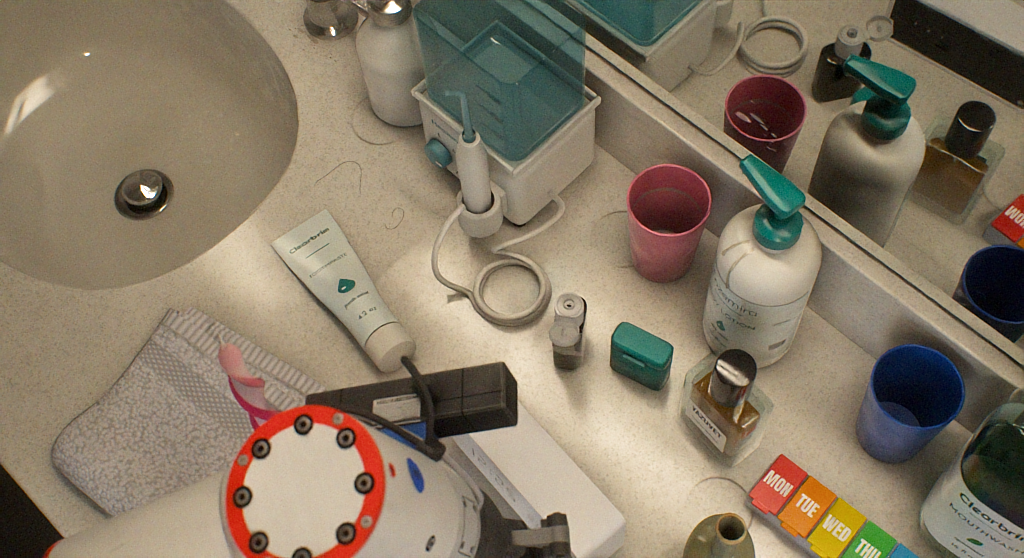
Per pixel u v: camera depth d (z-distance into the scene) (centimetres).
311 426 57.2
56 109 134.2
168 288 104.2
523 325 101.2
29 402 99.7
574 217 105.8
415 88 100.6
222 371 97.8
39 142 132.5
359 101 112.6
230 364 71.2
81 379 100.5
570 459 88.3
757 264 86.1
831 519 89.9
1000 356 87.4
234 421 95.9
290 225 106.6
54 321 103.1
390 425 66.0
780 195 81.8
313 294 103.3
